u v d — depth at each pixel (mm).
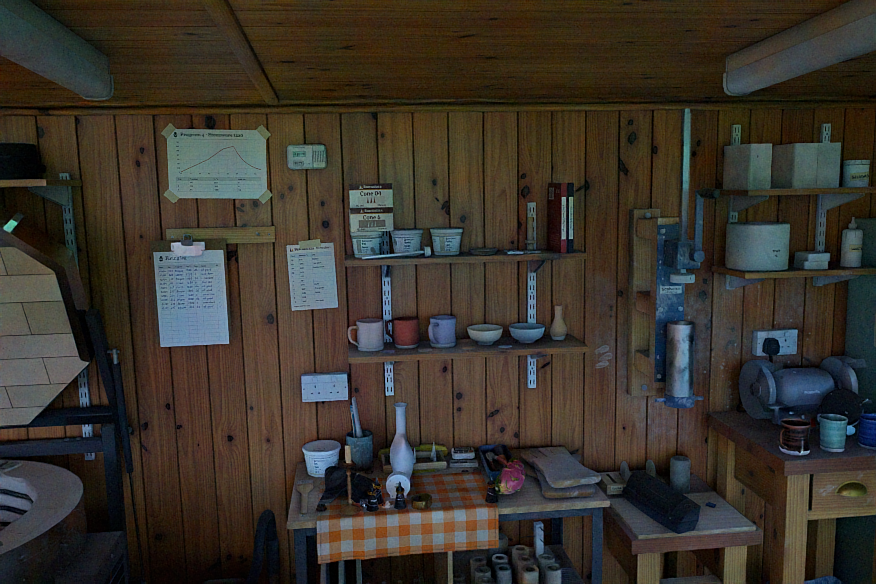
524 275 2546
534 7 1403
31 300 2050
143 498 2499
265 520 2373
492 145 2473
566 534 2696
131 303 2408
